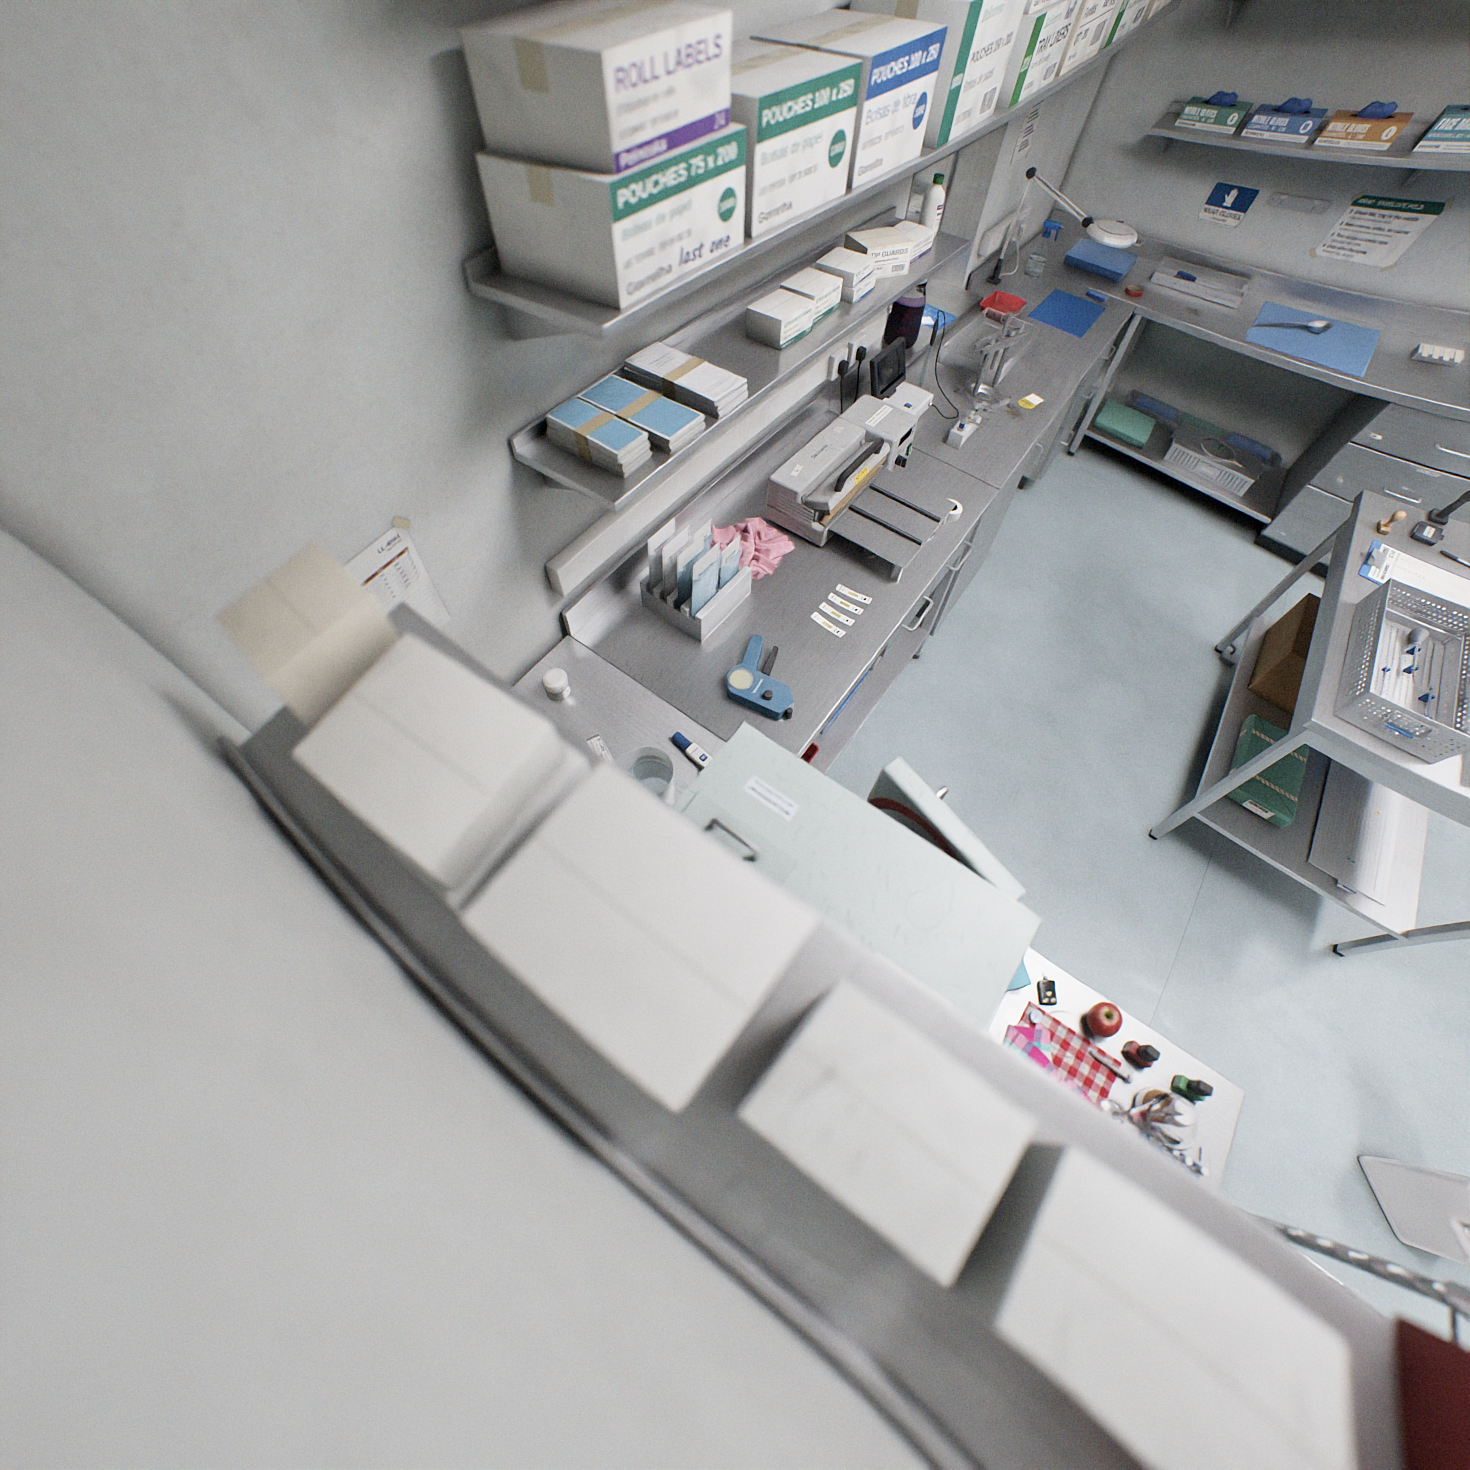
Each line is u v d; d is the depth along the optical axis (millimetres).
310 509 935
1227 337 2627
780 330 1356
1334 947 2132
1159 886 2276
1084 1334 343
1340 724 1575
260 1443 104
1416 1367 403
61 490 657
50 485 648
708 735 1563
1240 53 2459
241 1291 122
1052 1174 391
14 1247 101
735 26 1037
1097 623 2915
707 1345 275
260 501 858
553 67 659
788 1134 403
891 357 2075
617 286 825
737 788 1035
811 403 2097
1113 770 2526
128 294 620
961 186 2380
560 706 1604
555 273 871
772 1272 435
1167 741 2593
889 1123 406
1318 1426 329
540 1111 461
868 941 913
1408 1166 1698
